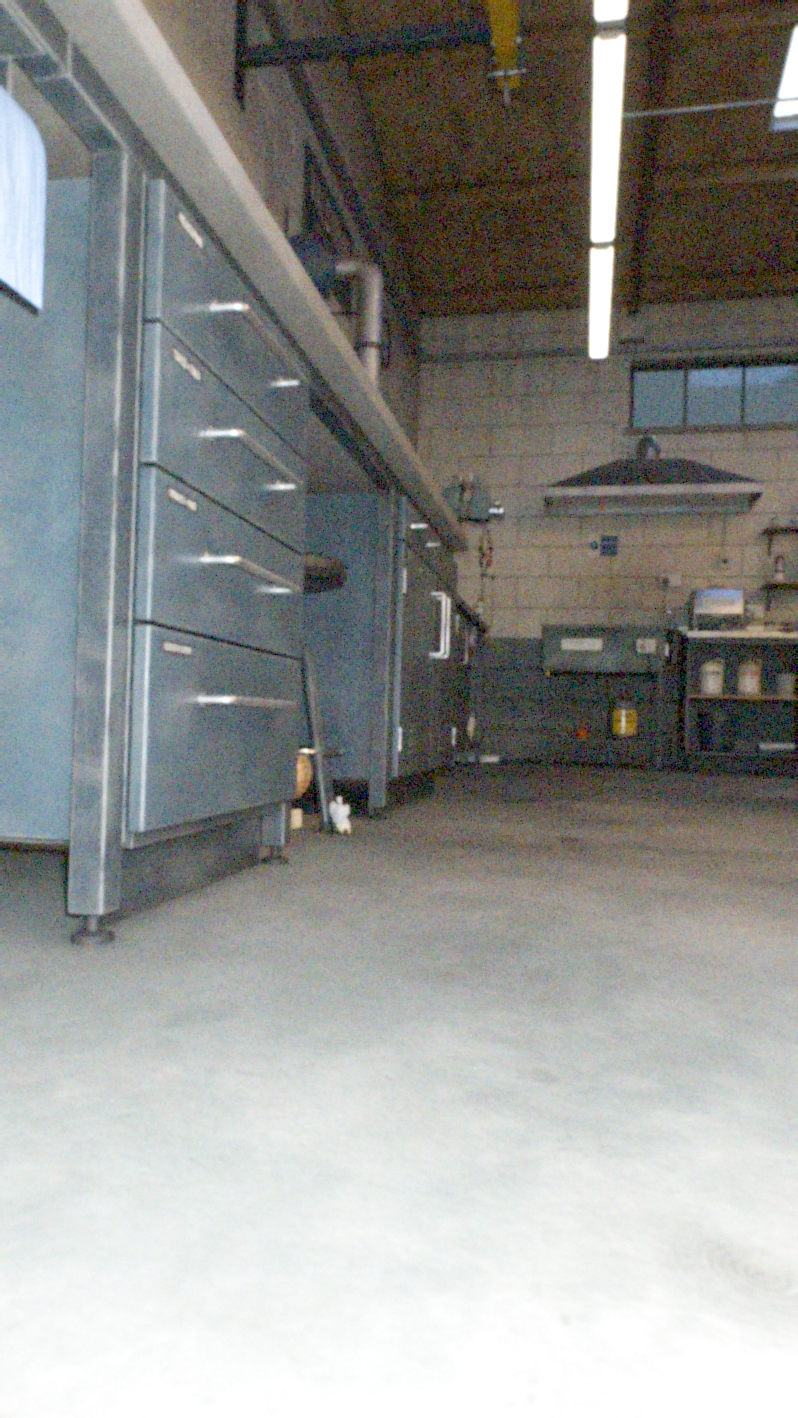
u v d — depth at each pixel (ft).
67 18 2.833
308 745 7.980
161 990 2.706
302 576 5.099
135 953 3.122
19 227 2.567
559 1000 2.722
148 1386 1.107
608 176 14.332
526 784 13.224
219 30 10.869
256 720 4.446
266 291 4.576
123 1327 1.211
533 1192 1.592
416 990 2.781
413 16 15.732
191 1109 1.889
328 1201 1.542
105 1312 1.241
